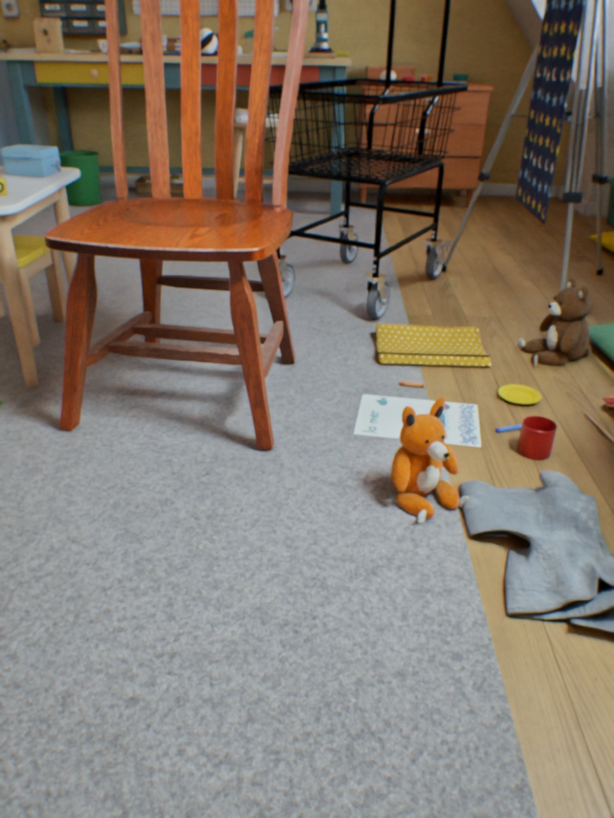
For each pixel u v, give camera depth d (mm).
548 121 1677
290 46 1564
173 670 1013
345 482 1449
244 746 907
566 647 1062
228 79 1659
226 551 1249
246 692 981
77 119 4042
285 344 1918
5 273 1668
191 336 1784
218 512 1351
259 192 1710
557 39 1617
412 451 1340
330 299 2462
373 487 1434
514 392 1820
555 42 1629
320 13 3394
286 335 1899
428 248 2619
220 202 1735
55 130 4075
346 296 2493
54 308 2210
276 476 1465
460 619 1111
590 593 1112
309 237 2252
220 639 1067
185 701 967
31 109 3830
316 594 1156
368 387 1845
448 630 1090
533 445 1519
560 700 977
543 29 1733
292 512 1355
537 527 1291
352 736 922
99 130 4066
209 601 1138
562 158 4048
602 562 1225
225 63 1653
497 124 3972
